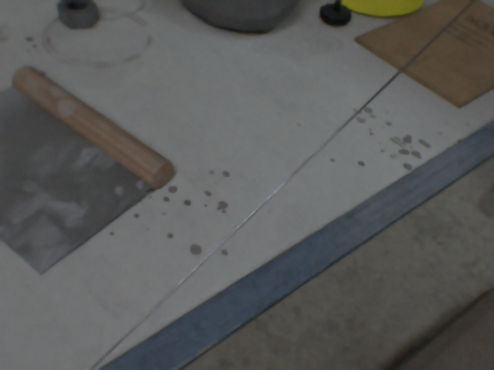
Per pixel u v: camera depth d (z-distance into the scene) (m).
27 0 0.520
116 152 0.372
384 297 0.333
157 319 0.307
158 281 0.324
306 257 0.349
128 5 0.535
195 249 0.343
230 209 0.369
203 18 0.517
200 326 0.308
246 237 0.354
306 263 0.345
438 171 0.418
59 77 0.447
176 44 0.498
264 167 0.400
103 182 0.363
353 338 0.312
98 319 0.304
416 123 0.454
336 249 0.356
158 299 0.316
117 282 0.321
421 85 0.493
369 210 0.383
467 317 0.239
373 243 0.361
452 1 0.600
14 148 0.378
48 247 0.329
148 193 0.371
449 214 0.387
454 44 0.539
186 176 0.386
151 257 0.335
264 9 0.485
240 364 0.294
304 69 0.492
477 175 0.418
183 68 0.474
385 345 0.311
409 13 0.582
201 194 0.375
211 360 0.294
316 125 0.440
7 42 0.471
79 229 0.339
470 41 0.546
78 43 0.482
